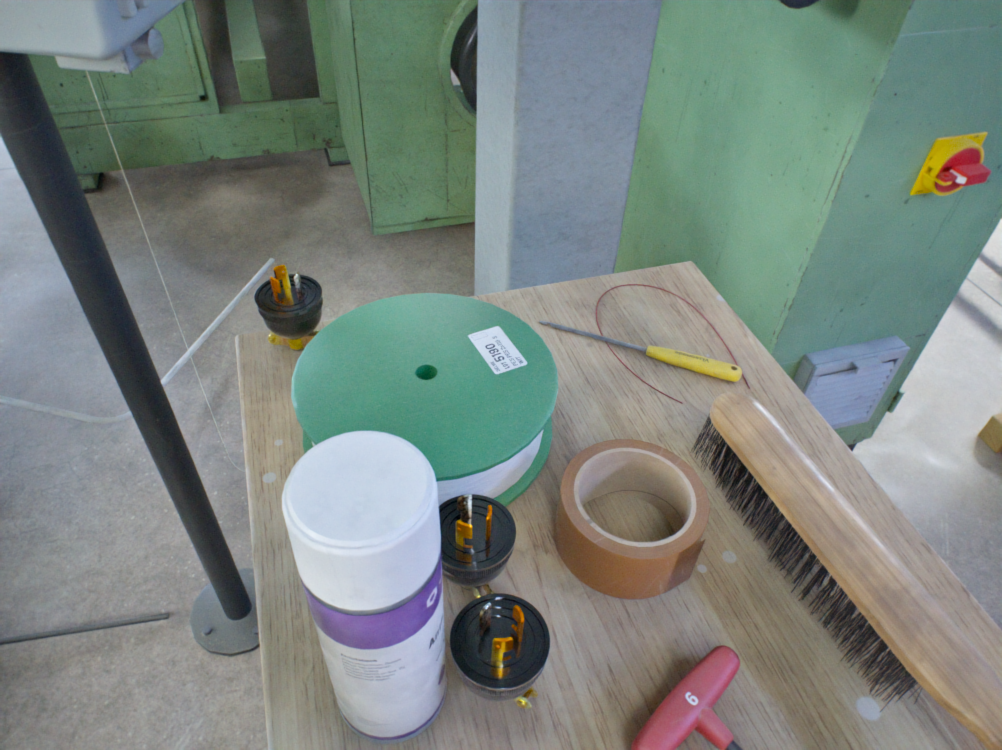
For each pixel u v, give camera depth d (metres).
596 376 0.643
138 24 0.520
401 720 0.399
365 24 1.707
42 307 1.917
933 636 0.416
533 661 0.397
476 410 0.524
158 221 2.225
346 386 0.536
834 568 0.452
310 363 0.552
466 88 1.817
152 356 1.799
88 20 0.482
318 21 2.217
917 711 0.443
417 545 0.298
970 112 1.027
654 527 0.532
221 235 2.183
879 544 0.461
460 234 2.231
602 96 0.926
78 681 1.229
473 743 0.421
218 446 1.603
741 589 0.498
